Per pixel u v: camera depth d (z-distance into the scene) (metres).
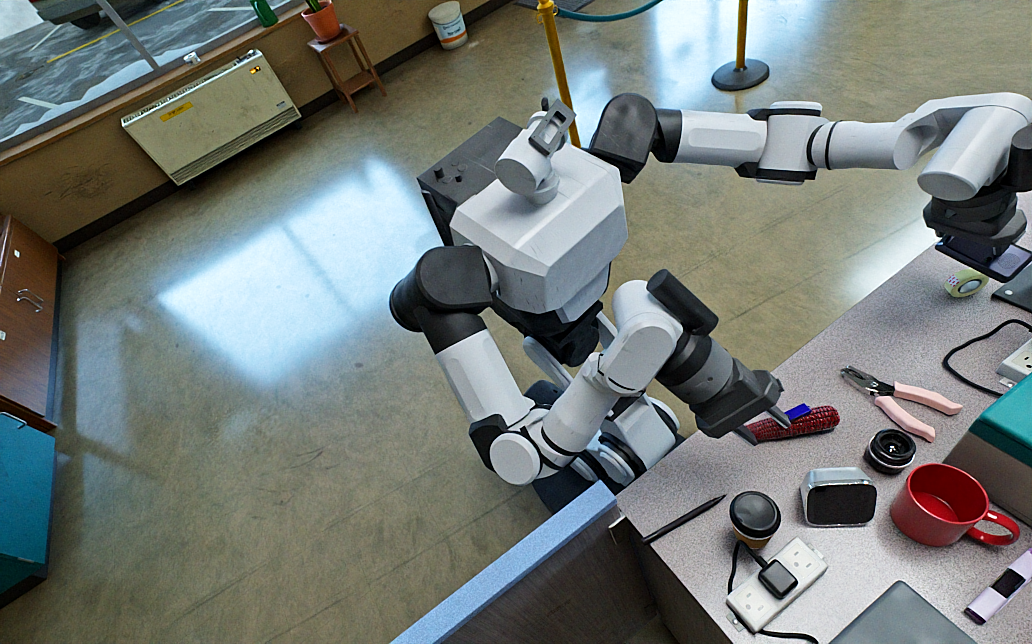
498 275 0.833
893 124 0.767
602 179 0.836
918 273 1.020
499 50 4.375
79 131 3.885
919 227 2.164
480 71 4.226
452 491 2.006
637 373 0.644
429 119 3.953
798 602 0.749
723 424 0.713
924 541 0.744
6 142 3.869
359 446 2.257
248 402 2.610
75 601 2.167
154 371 2.973
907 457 0.777
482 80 4.115
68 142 3.889
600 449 1.283
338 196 3.619
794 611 0.744
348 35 4.035
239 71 4.007
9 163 3.799
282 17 4.179
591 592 1.027
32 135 3.914
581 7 4.443
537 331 0.995
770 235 2.354
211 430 2.560
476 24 4.870
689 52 3.518
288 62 4.314
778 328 2.054
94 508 2.453
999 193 0.722
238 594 1.984
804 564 0.749
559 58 2.434
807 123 0.861
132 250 3.960
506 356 2.342
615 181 0.848
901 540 0.763
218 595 2.004
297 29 4.223
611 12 4.231
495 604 0.806
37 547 2.250
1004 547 0.730
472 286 0.783
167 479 2.441
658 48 3.666
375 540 1.967
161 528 2.275
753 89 3.065
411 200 3.334
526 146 0.729
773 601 0.733
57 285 3.861
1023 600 0.693
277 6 4.235
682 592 0.862
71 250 4.233
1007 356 0.882
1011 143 0.655
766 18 3.510
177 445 2.560
